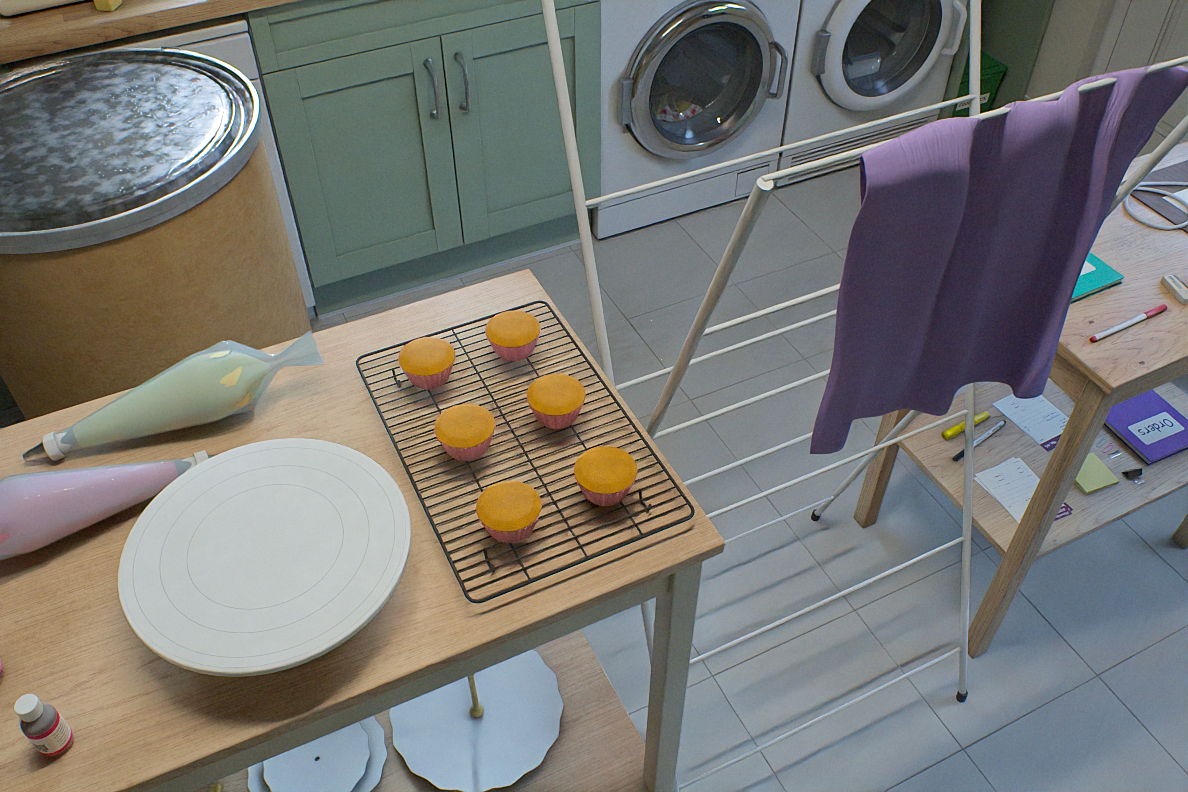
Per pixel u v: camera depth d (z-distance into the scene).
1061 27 3.059
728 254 0.892
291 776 1.518
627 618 2.024
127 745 0.909
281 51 2.112
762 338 1.378
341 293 2.653
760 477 2.282
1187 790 1.760
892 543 2.149
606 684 1.635
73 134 1.617
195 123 1.636
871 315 0.962
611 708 1.605
